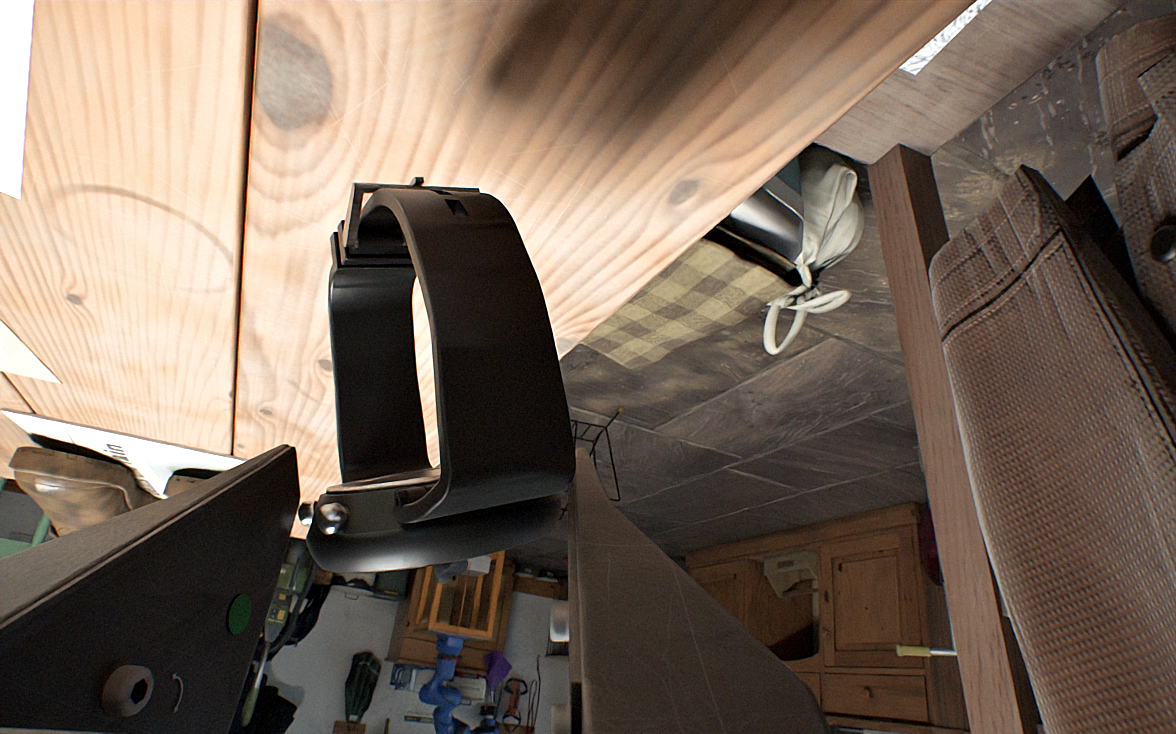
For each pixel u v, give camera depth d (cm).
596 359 197.1
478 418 10.1
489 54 16.9
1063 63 95.1
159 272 28.9
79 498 55.5
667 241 22.7
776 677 6.2
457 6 15.7
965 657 41.6
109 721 8.6
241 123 20.2
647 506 331.8
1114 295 31.0
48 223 26.4
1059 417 32.8
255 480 11.9
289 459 13.1
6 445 61.6
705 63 16.3
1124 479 29.0
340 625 475.6
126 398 44.9
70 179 23.7
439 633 400.4
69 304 32.9
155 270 28.8
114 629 8.7
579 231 22.9
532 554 482.2
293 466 13.3
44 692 7.7
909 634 260.3
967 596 42.2
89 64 18.7
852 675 278.2
